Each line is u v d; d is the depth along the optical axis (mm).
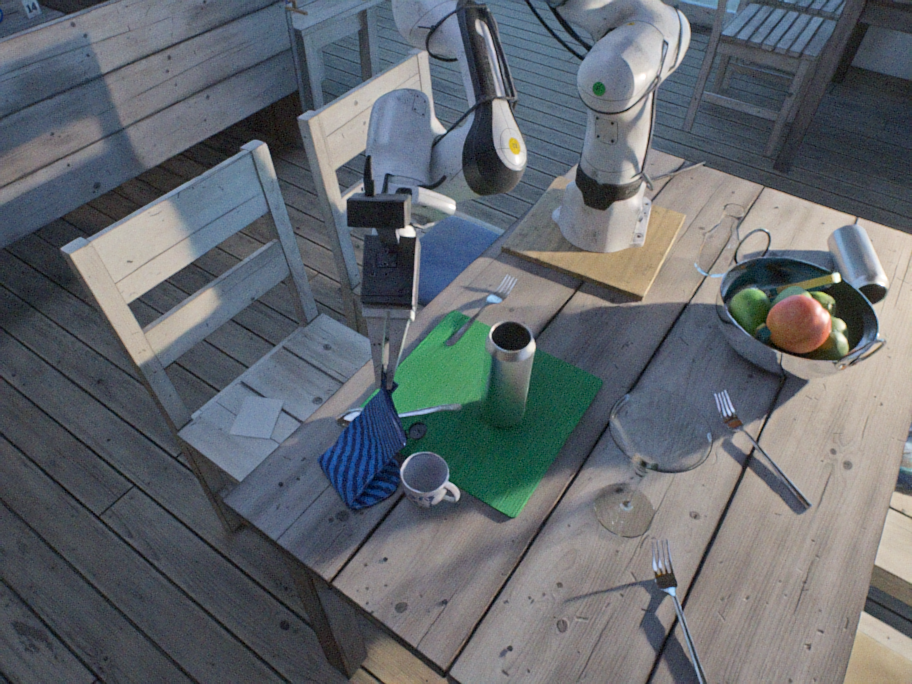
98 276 1044
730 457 914
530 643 740
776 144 2862
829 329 917
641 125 1014
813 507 860
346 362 1421
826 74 2476
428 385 990
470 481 877
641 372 1021
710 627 753
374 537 825
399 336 817
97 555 1591
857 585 788
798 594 780
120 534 1629
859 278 1092
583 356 1040
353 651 1332
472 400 972
